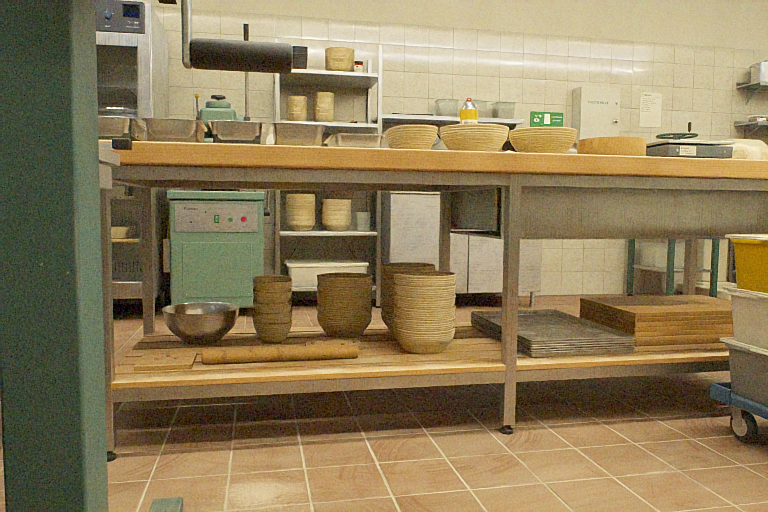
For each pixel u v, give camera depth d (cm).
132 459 174.9
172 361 190.1
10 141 50.8
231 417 211.3
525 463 174.9
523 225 209.3
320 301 234.5
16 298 51.9
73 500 54.1
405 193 429.3
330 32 473.0
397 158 177.9
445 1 489.2
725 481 163.8
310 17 469.1
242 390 179.3
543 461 176.4
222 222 397.6
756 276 183.2
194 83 456.0
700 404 229.9
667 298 261.5
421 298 204.7
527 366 196.8
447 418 212.4
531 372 197.5
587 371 201.5
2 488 156.1
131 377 177.4
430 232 435.0
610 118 509.5
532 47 506.9
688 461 177.2
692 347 223.7
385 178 182.9
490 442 190.7
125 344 322.6
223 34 457.5
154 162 164.7
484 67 499.9
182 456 177.5
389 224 431.6
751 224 227.6
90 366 55.8
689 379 265.1
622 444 190.1
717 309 232.7
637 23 524.1
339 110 479.1
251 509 146.7
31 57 50.7
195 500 150.7
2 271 51.5
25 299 52.0
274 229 472.2
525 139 194.2
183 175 171.3
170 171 170.6
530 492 156.7
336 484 160.4
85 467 54.2
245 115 431.4
